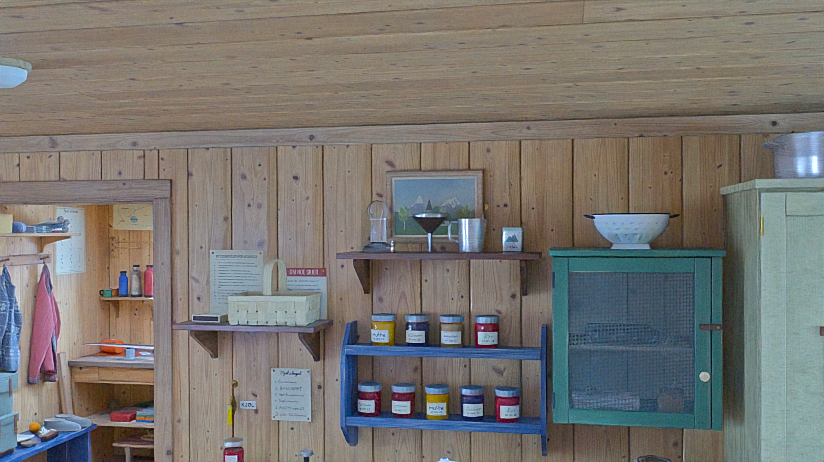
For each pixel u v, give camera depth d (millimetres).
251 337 2854
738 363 2321
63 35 1451
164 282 2900
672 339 2266
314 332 2584
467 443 2711
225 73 1816
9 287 5104
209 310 2884
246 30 1420
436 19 1350
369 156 2769
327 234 2796
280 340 2833
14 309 5158
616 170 2604
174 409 2914
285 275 2789
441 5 1266
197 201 2890
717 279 2233
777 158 2267
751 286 2155
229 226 2871
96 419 5905
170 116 2509
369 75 1846
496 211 2681
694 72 1826
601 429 2620
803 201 2047
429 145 2723
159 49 1567
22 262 5333
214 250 2876
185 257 2905
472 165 2695
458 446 2713
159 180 2900
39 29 1407
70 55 1618
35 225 5390
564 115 2528
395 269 2750
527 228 2661
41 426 5506
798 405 2060
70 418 5492
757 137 2519
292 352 2825
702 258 2240
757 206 2089
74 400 5855
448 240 2694
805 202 2047
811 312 2052
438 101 2233
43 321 5433
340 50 1583
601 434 2620
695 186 2557
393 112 2443
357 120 2625
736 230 2343
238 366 2865
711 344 2250
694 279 2248
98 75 1833
